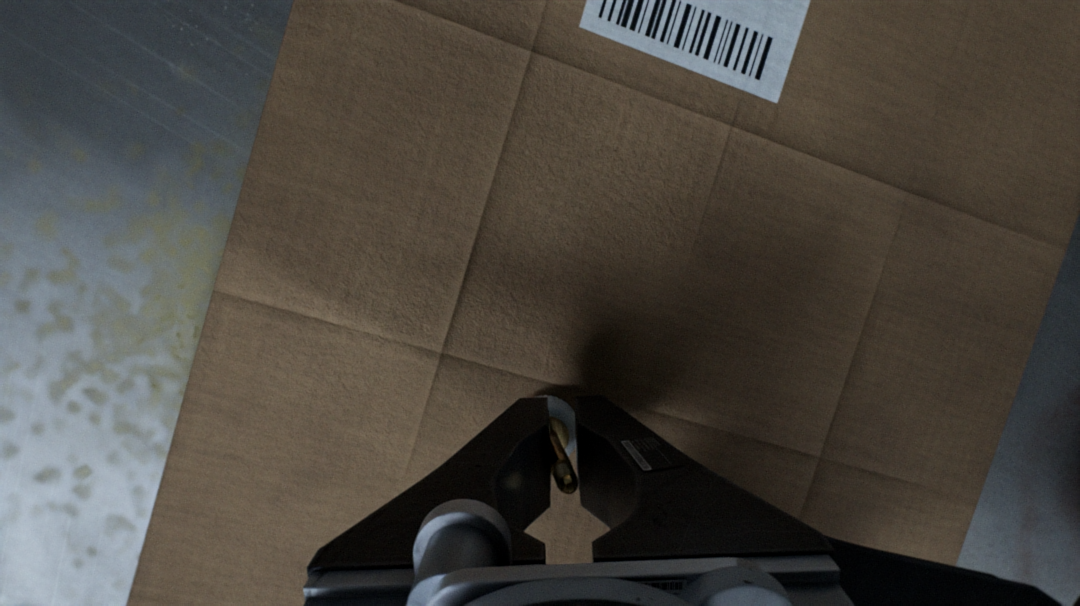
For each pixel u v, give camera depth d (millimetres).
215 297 178
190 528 184
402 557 99
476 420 194
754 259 203
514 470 139
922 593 123
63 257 175
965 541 232
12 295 174
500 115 186
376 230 183
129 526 185
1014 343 221
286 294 181
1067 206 219
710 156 197
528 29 184
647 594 69
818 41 199
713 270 201
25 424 178
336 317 184
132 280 179
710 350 204
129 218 177
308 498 188
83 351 178
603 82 189
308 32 175
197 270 181
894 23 202
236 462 184
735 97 196
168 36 174
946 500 224
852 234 207
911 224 210
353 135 180
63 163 173
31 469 180
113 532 185
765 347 207
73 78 171
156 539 183
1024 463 232
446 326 189
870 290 210
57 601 184
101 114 173
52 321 176
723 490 117
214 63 176
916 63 205
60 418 179
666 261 198
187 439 181
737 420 208
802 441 212
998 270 217
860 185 206
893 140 206
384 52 179
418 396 190
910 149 208
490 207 188
